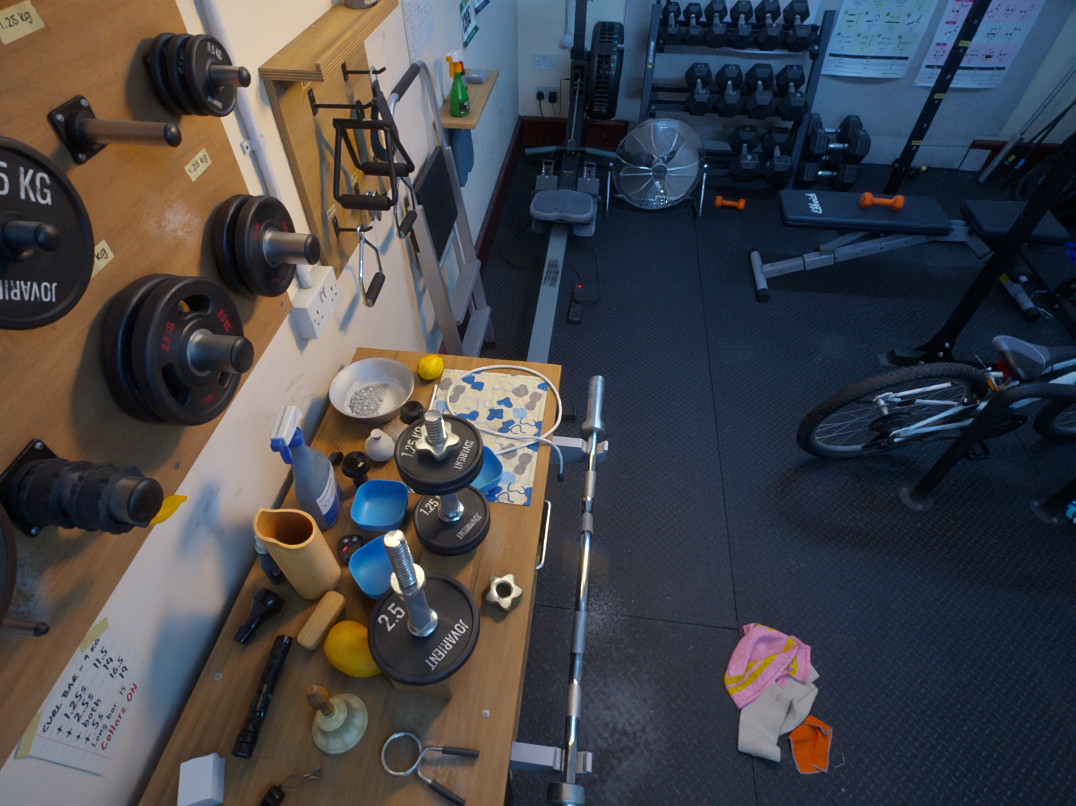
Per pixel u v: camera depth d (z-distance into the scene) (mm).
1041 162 3499
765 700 1687
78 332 682
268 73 1010
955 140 3738
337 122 1183
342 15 1206
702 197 3374
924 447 2321
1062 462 2272
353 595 1019
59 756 731
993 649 1799
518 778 1573
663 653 1791
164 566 891
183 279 743
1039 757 1606
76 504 602
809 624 1850
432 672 823
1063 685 1730
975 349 2701
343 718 840
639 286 3018
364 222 1483
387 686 920
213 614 1028
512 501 1144
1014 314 2868
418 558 1065
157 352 709
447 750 846
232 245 901
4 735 637
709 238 3315
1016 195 3557
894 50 3409
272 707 899
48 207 545
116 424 750
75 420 689
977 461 2275
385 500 1140
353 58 1332
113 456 750
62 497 613
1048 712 1682
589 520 1377
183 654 956
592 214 2825
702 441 2341
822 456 2229
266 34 1023
